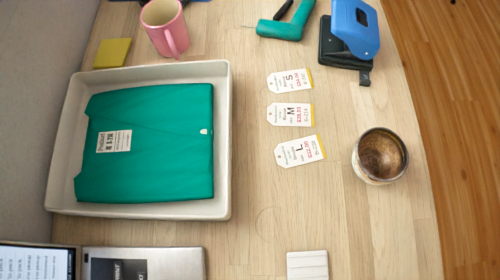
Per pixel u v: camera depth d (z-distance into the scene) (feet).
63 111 1.590
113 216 1.416
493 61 4.574
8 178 1.249
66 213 1.437
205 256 1.438
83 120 1.745
